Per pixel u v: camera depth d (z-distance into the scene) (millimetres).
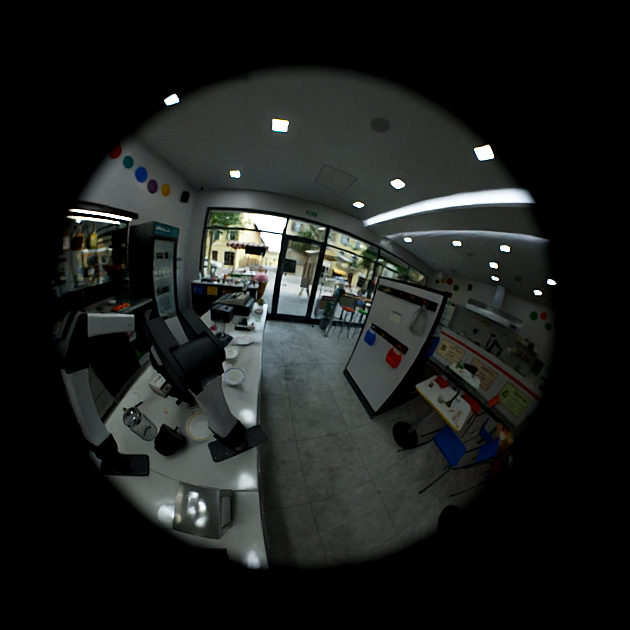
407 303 1079
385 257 4732
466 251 1501
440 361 2337
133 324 212
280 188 2036
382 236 3142
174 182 985
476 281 2309
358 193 1740
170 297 1650
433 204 1093
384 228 2569
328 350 2643
